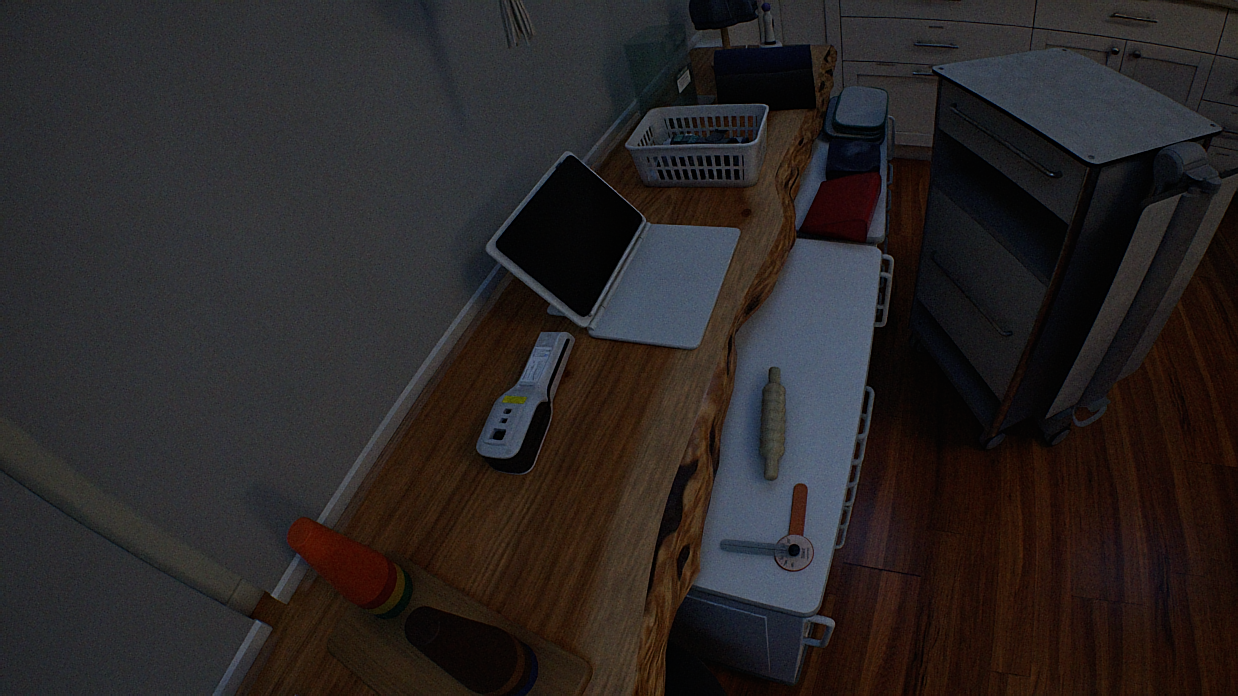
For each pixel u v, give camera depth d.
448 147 0.771
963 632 1.015
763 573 0.610
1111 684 0.831
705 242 0.897
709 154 0.960
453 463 0.703
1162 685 0.786
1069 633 0.934
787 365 0.815
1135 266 0.730
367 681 0.492
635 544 0.577
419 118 0.707
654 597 0.534
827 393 0.764
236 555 0.514
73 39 0.295
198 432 0.470
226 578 0.554
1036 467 1.223
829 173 1.106
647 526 0.589
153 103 0.378
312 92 0.542
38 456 0.352
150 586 0.415
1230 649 0.768
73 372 0.346
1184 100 1.463
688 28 1.569
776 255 0.870
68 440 0.344
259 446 0.543
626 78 1.252
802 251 0.984
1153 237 0.689
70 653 0.331
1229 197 0.674
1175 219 0.661
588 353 0.791
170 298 0.430
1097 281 0.904
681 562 0.584
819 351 0.819
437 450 0.724
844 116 1.203
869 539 1.227
